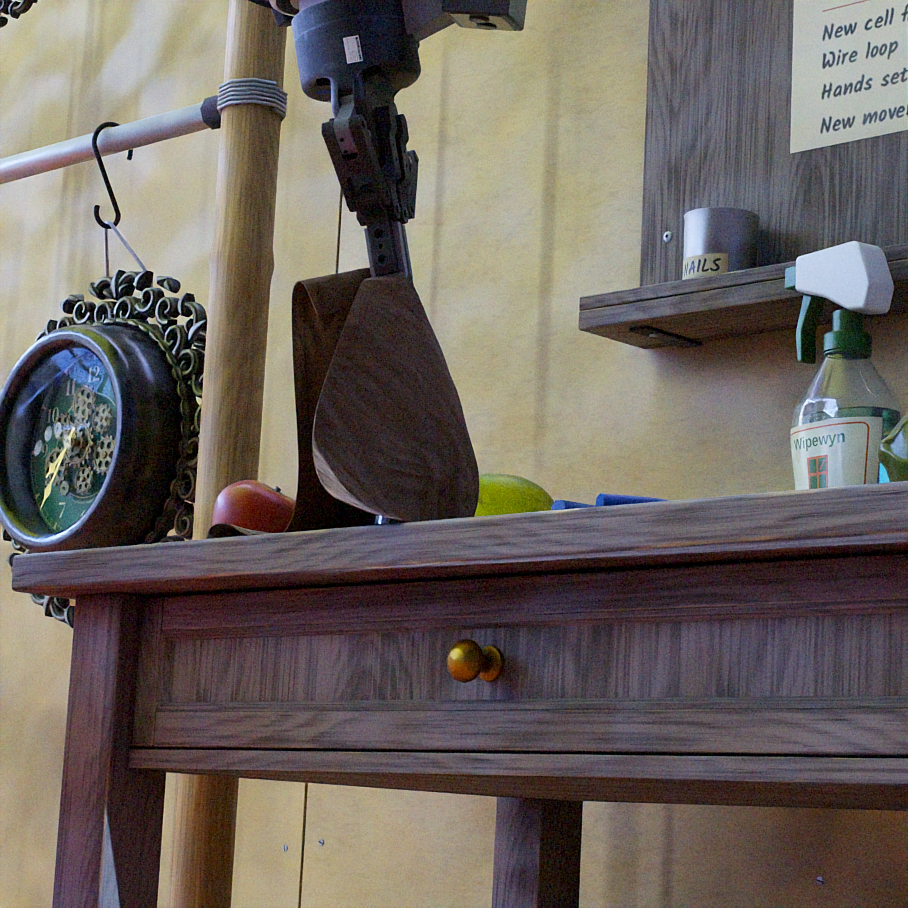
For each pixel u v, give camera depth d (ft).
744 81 6.169
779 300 5.678
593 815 6.185
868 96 5.880
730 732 3.759
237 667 4.639
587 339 6.468
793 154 6.018
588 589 4.015
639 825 6.073
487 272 6.779
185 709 4.705
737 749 3.744
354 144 4.521
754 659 3.769
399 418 4.464
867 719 3.584
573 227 6.572
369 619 4.377
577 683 4.020
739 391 6.071
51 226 8.335
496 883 5.782
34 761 7.908
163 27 8.059
